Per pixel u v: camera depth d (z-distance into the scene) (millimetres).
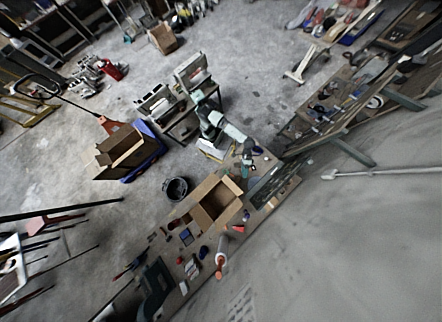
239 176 1138
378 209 420
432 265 256
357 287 313
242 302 541
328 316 312
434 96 646
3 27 2783
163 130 1506
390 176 481
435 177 370
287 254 563
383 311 257
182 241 1047
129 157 1760
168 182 1864
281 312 398
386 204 413
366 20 2096
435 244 274
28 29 2947
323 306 333
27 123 2806
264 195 707
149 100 1206
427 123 545
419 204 349
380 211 410
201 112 592
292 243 592
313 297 365
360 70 1235
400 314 240
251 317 458
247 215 889
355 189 560
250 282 597
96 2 3317
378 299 274
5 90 3428
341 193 605
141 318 717
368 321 261
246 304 518
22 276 1202
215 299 698
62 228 1898
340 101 1293
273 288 484
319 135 752
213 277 913
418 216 331
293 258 522
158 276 939
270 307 436
